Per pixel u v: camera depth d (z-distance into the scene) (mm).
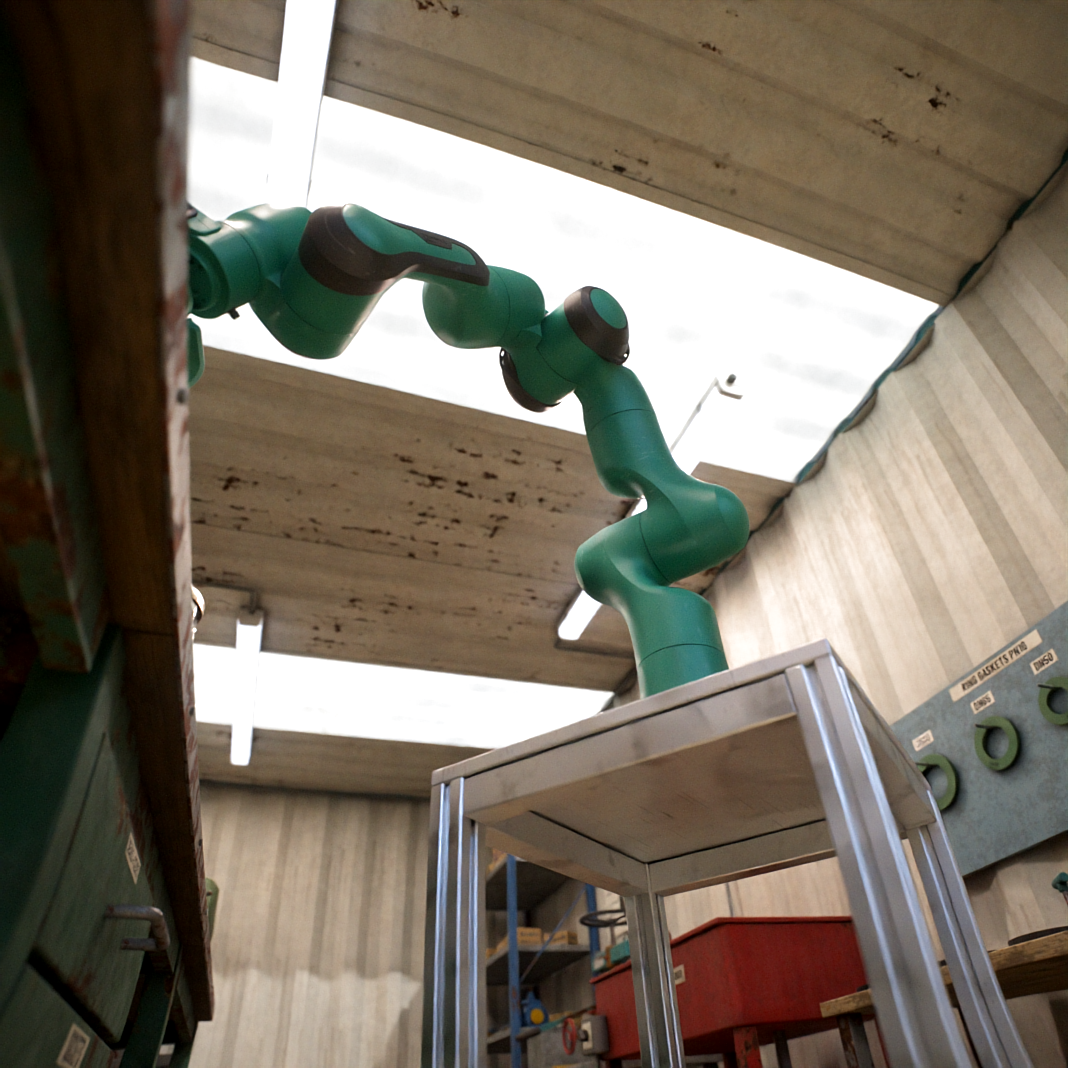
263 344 2175
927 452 2173
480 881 687
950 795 1837
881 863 489
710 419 2378
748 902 2590
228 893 4163
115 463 421
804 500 2709
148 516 457
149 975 1281
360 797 4764
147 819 807
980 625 1930
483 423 2434
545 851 802
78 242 318
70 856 484
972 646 1943
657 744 629
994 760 1736
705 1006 1741
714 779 776
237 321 2104
